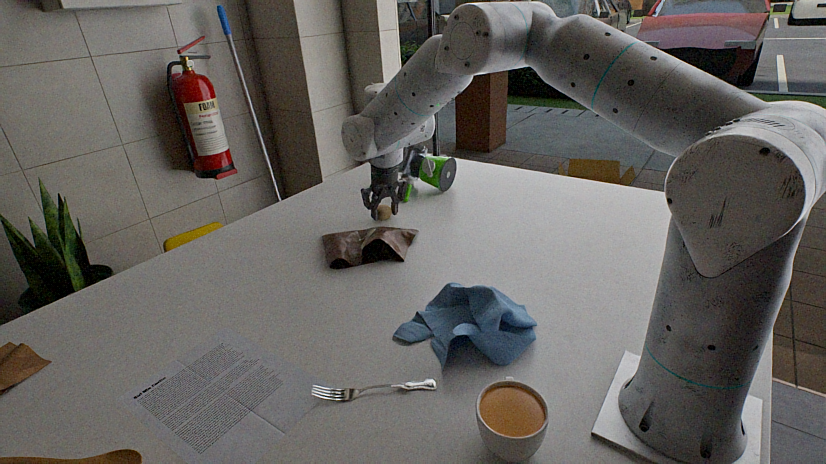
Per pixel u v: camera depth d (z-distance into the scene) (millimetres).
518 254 1070
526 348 784
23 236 1348
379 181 1175
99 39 1475
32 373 796
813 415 1463
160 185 1739
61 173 1469
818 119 466
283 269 1071
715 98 510
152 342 857
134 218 1687
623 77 556
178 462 623
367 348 807
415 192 1457
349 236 1170
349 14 1896
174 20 1652
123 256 1684
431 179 1409
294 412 688
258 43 1917
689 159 445
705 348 511
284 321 891
